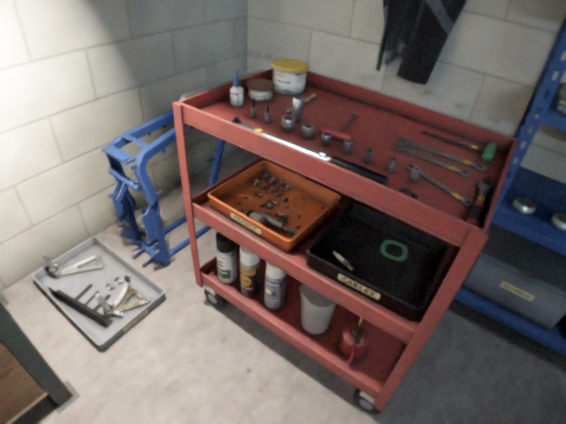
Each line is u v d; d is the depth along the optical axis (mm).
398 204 604
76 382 1055
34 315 1229
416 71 1311
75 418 969
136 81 1437
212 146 2014
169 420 997
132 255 1476
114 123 1438
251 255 1067
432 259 951
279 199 1120
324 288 836
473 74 1295
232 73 1890
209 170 2063
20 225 1267
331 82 1048
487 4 1150
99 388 1049
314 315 1147
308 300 1193
